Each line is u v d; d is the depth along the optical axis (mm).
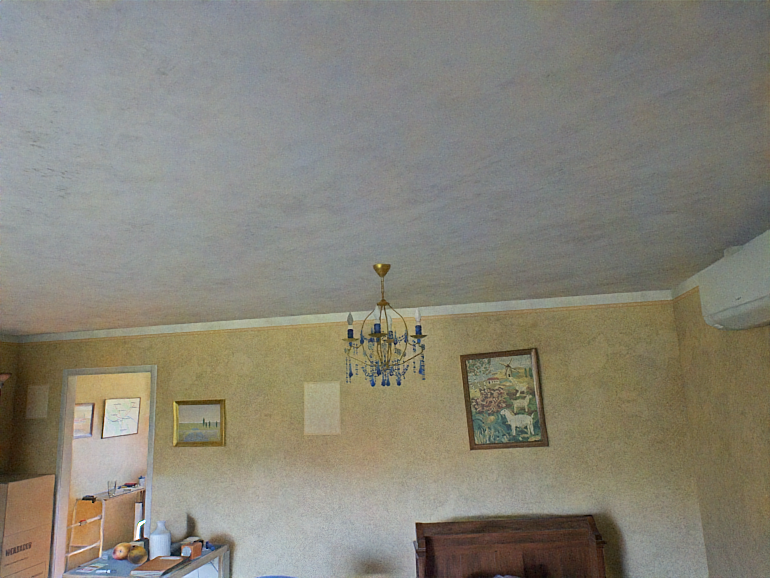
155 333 4838
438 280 3196
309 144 1359
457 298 3895
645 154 1493
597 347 3891
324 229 2090
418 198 1780
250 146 1359
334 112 1206
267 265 2659
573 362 3915
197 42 949
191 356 4709
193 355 4706
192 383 4662
